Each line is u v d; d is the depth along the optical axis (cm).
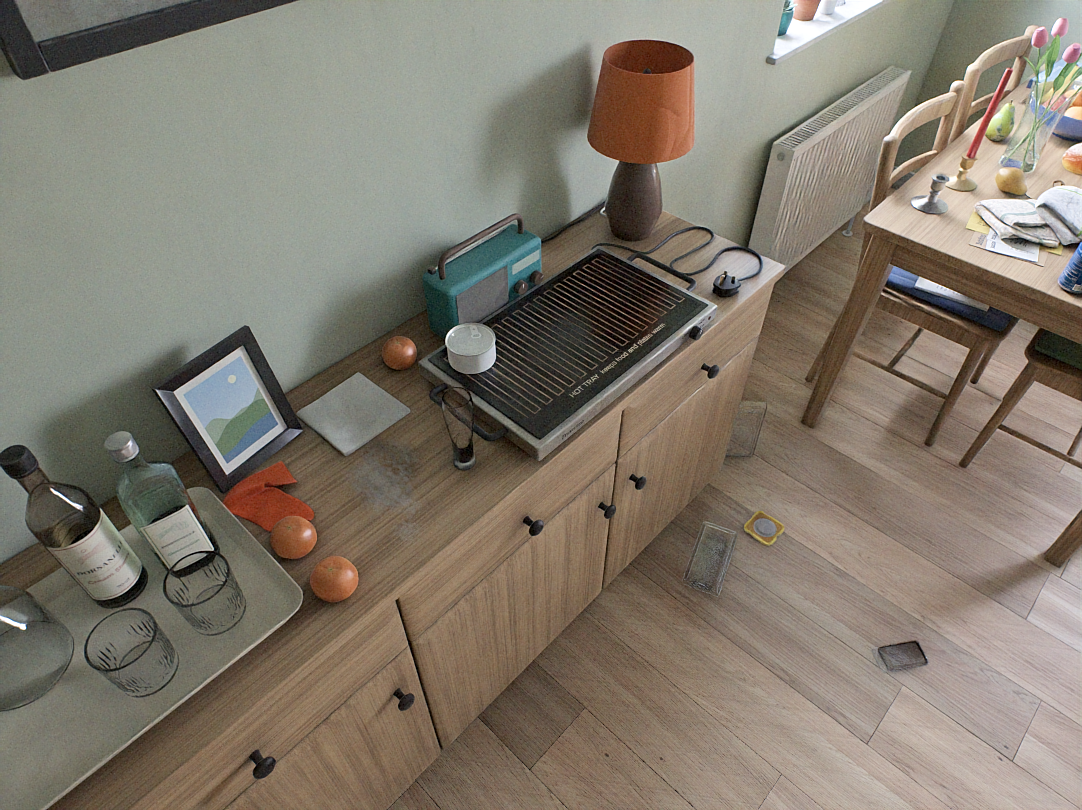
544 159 149.7
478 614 129.3
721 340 149.8
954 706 171.9
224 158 99.8
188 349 110.8
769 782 160.7
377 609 101.4
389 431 123.0
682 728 168.8
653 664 179.4
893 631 185.0
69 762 86.4
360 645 103.8
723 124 197.3
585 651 181.8
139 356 105.5
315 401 126.9
